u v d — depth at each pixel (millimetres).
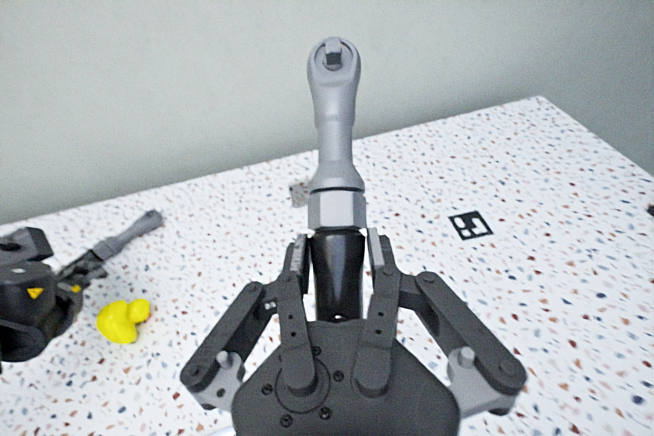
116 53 549
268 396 110
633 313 398
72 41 523
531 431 341
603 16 668
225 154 769
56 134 646
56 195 772
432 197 567
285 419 102
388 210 564
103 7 494
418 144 662
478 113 695
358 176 187
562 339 392
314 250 185
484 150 621
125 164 737
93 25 511
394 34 614
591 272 439
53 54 532
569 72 769
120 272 570
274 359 122
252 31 562
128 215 663
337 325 131
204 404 128
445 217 535
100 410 425
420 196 572
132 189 802
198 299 509
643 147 1086
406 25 605
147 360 458
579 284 431
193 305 504
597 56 747
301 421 101
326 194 182
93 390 443
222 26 547
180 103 644
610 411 342
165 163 757
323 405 104
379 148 673
